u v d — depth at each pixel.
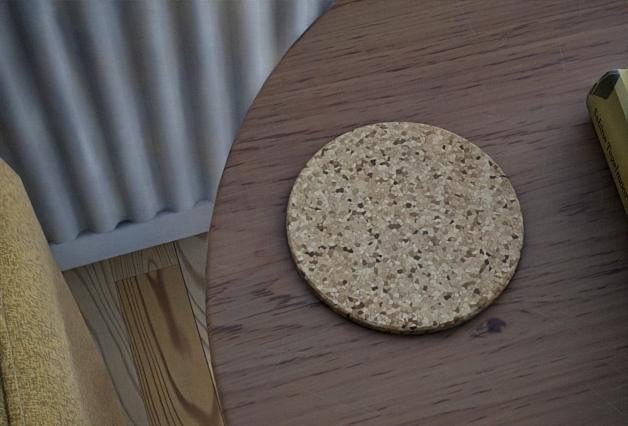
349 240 0.434
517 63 0.489
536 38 0.497
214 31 0.703
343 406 0.404
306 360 0.413
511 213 0.441
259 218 0.445
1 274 0.397
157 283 1.038
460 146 0.458
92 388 0.502
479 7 0.506
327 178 0.449
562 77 0.485
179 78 0.737
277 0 0.699
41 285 0.422
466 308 0.419
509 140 0.467
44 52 0.665
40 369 0.387
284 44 0.735
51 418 0.378
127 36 0.684
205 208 0.884
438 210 0.441
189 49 0.708
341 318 0.422
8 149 0.744
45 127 0.736
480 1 0.508
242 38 0.714
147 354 1.000
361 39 0.495
